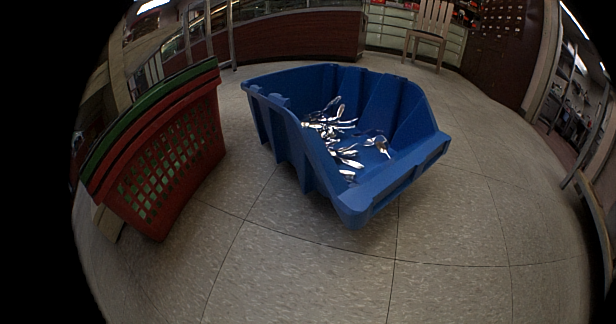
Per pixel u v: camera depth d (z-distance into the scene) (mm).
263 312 208
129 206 135
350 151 444
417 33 1373
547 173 563
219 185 371
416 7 1650
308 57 1442
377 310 230
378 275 272
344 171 391
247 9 1044
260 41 1281
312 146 202
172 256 225
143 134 146
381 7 1779
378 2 1733
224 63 1129
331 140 471
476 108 961
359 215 205
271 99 231
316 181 322
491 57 1238
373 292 251
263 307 214
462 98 1060
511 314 185
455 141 587
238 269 250
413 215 358
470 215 363
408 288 256
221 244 274
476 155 543
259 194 365
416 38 1682
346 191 222
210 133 354
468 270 272
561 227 322
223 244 275
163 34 172
